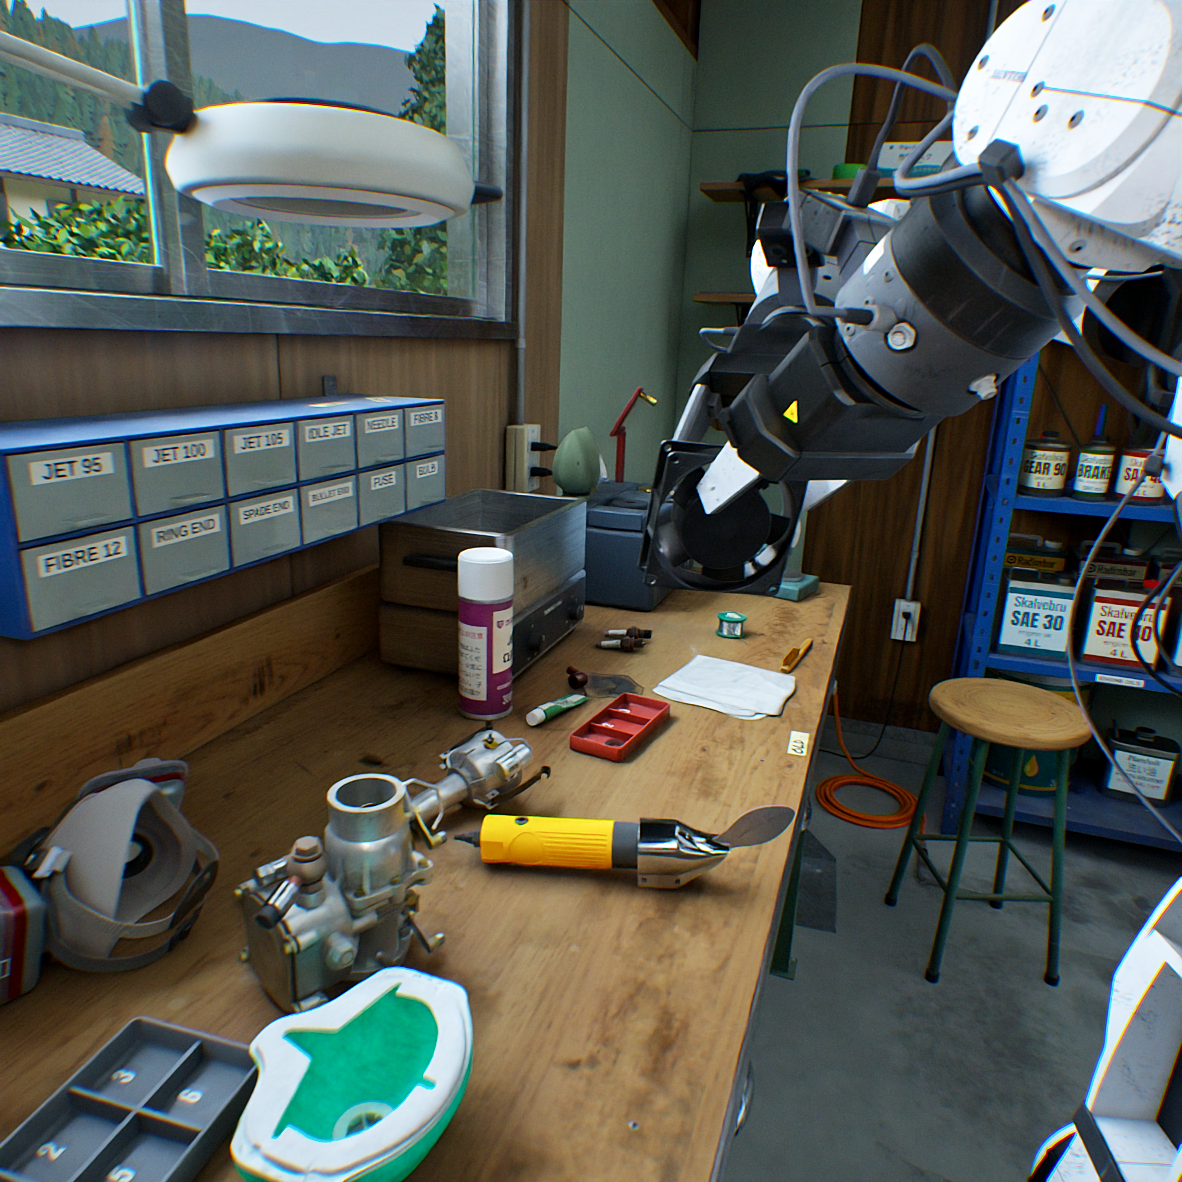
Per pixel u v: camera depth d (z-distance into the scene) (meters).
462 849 0.779
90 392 0.787
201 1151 0.472
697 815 0.850
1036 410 2.499
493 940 0.664
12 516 0.583
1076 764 2.652
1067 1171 0.720
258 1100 0.448
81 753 0.803
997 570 2.229
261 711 1.038
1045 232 0.302
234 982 0.612
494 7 1.425
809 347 0.433
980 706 1.844
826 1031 1.740
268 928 0.532
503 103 1.459
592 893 0.725
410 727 1.015
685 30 2.453
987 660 2.297
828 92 2.475
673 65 2.354
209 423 0.758
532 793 0.879
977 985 1.882
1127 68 0.269
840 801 2.621
